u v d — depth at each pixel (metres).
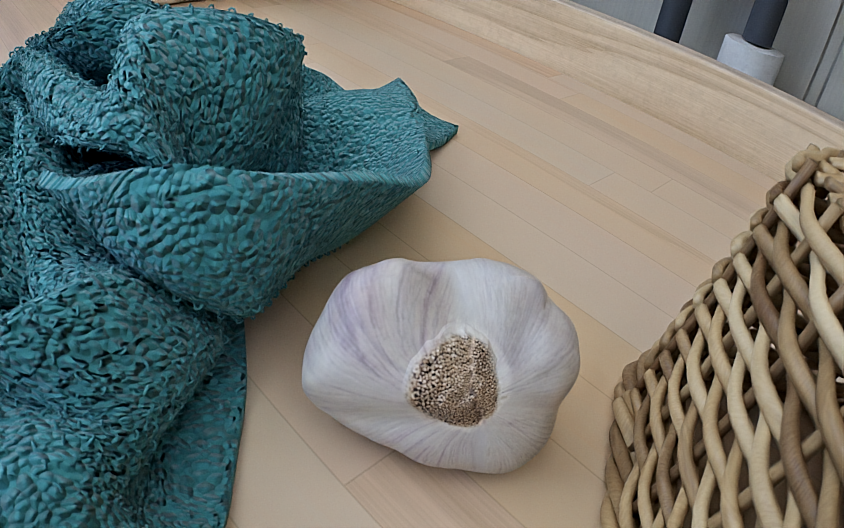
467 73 0.408
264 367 0.179
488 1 0.470
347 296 0.135
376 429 0.142
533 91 0.400
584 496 0.159
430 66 0.409
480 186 0.285
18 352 0.111
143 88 0.139
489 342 0.139
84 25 0.176
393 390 0.133
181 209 0.128
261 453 0.155
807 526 0.078
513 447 0.143
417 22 0.495
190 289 0.137
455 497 0.154
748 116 0.355
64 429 0.113
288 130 0.224
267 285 0.153
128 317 0.128
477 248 0.244
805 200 0.118
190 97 0.155
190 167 0.127
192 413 0.155
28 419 0.113
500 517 0.151
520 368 0.139
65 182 0.127
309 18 0.465
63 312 0.116
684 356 0.152
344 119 0.261
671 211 0.296
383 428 0.142
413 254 0.235
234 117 0.167
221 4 0.473
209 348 0.151
